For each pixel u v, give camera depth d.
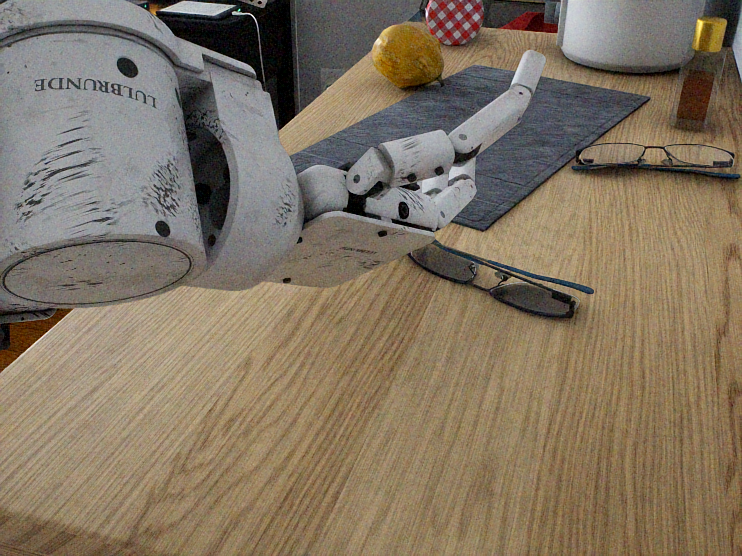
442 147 0.354
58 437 0.394
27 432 0.397
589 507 0.357
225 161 0.355
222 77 0.334
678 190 0.644
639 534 0.344
